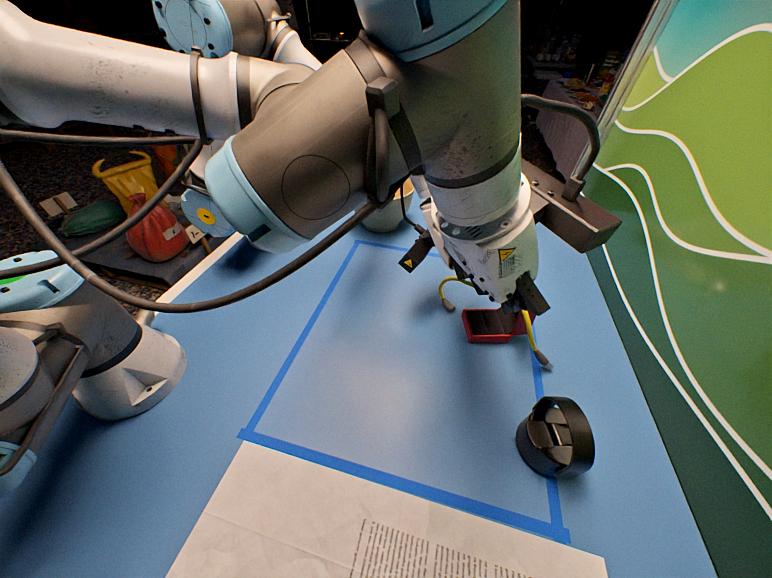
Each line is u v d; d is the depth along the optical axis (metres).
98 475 0.329
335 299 0.536
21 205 0.149
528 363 0.443
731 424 0.291
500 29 0.106
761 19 0.345
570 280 0.584
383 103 0.105
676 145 0.441
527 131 4.206
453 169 0.156
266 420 0.376
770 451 0.256
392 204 0.614
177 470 0.333
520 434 0.343
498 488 0.325
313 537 0.292
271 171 0.124
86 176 2.866
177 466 0.336
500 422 0.378
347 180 0.131
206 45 0.300
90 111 0.174
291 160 0.123
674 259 0.402
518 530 0.299
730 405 0.295
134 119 0.183
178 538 0.291
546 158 3.417
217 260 0.614
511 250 0.206
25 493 0.316
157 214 1.570
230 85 0.179
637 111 0.561
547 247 0.666
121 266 1.648
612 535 0.297
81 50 0.159
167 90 0.175
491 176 0.163
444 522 0.303
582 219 0.226
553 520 0.305
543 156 3.459
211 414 0.380
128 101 0.173
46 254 0.296
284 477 0.330
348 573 0.274
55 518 0.301
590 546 0.291
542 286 0.570
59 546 0.285
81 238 1.839
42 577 0.269
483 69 0.113
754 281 0.296
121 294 0.149
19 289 0.259
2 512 0.303
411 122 0.121
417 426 0.373
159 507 0.308
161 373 0.385
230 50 0.314
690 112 0.426
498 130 0.139
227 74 0.179
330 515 0.305
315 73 0.123
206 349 0.453
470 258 0.241
